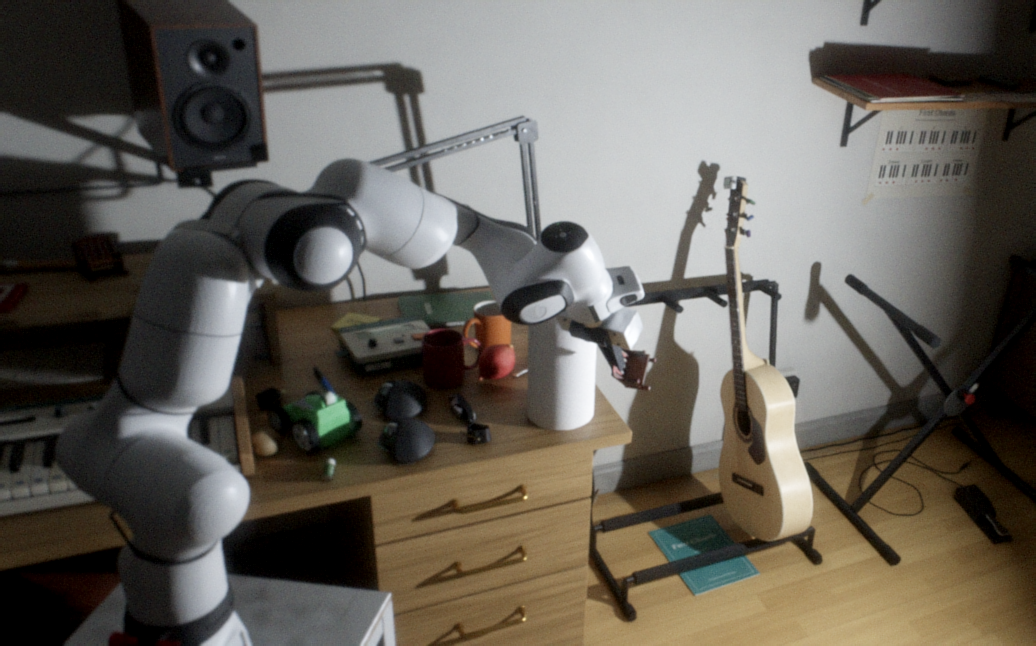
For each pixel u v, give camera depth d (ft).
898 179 9.711
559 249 4.767
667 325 9.094
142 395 3.582
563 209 7.973
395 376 6.514
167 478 3.565
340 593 4.845
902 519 9.928
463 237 4.825
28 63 5.731
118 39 5.900
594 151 7.870
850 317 10.299
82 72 5.885
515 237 4.992
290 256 3.617
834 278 9.910
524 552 6.337
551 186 7.821
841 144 9.116
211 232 3.657
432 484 5.793
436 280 7.697
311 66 6.513
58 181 6.086
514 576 6.473
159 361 3.558
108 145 6.132
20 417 5.258
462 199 7.491
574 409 6.186
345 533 7.173
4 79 5.709
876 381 11.005
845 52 8.667
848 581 8.976
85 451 3.668
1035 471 11.076
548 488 6.265
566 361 5.987
